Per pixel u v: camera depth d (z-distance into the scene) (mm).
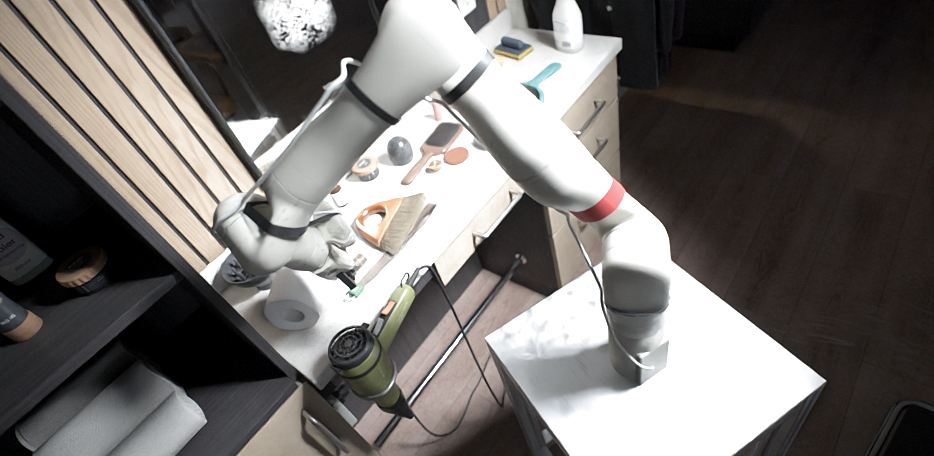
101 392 834
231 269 1070
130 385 829
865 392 1408
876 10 2589
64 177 857
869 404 1386
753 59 2562
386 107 517
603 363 921
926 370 1408
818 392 826
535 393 914
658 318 756
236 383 962
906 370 1420
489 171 1208
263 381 950
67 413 836
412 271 1049
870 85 2229
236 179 1103
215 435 895
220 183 1078
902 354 1451
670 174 2159
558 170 590
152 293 708
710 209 1978
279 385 934
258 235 589
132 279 735
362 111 517
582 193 619
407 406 1036
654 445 806
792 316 1606
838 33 2536
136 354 916
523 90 590
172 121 966
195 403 929
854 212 1810
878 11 2579
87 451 787
